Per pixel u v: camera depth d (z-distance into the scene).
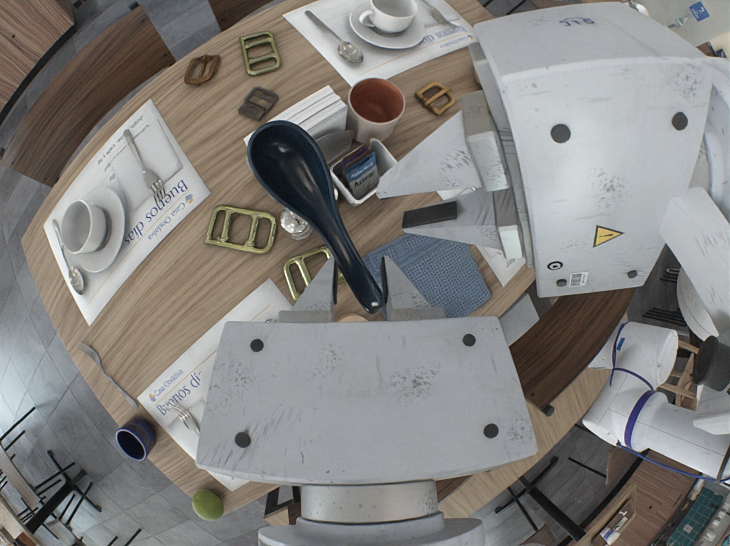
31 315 0.861
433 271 0.440
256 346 0.117
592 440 1.531
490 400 0.103
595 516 1.601
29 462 0.754
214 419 0.094
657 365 0.455
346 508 0.077
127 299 0.368
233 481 0.401
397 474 0.084
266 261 0.409
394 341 0.124
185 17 0.981
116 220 0.344
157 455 0.374
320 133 0.317
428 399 0.105
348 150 0.425
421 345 0.122
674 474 1.182
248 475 0.081
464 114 0.097
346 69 0.419
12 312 0.812
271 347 0.119
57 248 0.331
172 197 0.379
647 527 0.982
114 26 0.266
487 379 0.110
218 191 0.393
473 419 0.098
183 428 0.383
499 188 0.105
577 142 0.064
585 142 0.063
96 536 0.858
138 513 0.979
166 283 0.381
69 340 0.339
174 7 0.957
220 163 0.392
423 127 0.445
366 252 0.434
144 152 0.362
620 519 0.692
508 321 1.040
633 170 0.063
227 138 0.392
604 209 0.081
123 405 0.363
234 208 0.390
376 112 0.430
